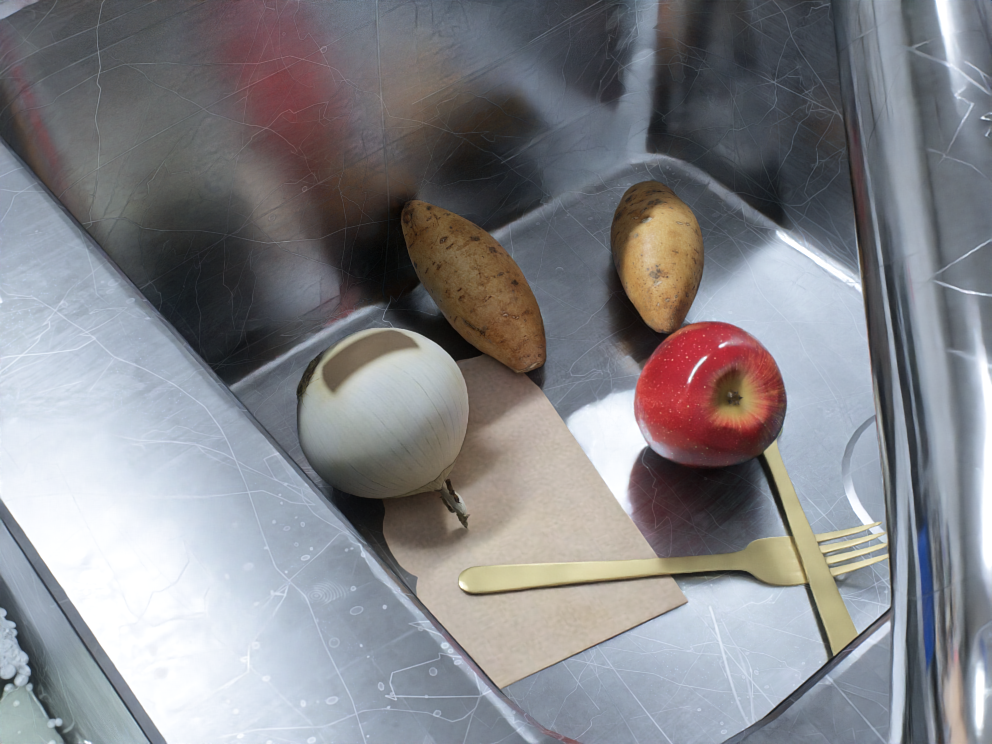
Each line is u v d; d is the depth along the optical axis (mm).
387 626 299
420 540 612
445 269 669
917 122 127
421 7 623
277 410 670
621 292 724
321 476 601
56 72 516
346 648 295
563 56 712
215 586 307
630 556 603
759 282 727
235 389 678
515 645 572
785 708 283
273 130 606
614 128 780
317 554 313
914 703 97
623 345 696
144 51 537
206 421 343
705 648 570
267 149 610
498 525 616
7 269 385
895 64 135
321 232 666
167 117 563
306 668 292
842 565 598
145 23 529
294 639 297
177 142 574
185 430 341
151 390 351
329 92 616
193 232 610
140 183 573
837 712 281
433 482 607
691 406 585
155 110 557
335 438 576
